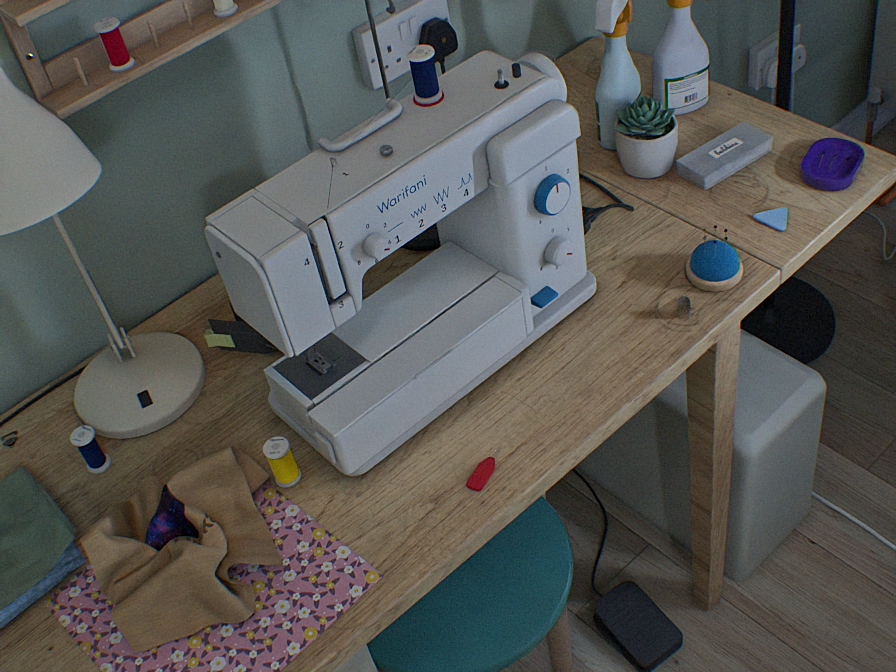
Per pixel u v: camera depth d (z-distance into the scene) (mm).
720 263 1198
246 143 1341
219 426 1182
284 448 1074
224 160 1330
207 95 1269
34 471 1174
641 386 1130
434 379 1093
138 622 968
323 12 1327
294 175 1010
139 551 1015
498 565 1335
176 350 1254
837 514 1820
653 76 1456
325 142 1024
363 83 1425
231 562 986
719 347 1286
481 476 1072
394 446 1106
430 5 1407
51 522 1072
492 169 1058
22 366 1264
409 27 1400
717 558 1635
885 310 2148
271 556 1011
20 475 1131
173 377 1220
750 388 1607
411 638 1278
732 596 1741
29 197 724
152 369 1231
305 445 1143
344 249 982
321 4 1319
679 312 1189
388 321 1131
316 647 962
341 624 976
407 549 1026
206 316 1321
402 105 1070
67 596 1042
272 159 1381
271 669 951
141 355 1251
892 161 1339
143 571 997
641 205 1347
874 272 2232
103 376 1237
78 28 1118
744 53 2029
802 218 1284
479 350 1123
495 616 1283
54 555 1049
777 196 1321
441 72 1512
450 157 1021
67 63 1112
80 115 1168
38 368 1281
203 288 1361
